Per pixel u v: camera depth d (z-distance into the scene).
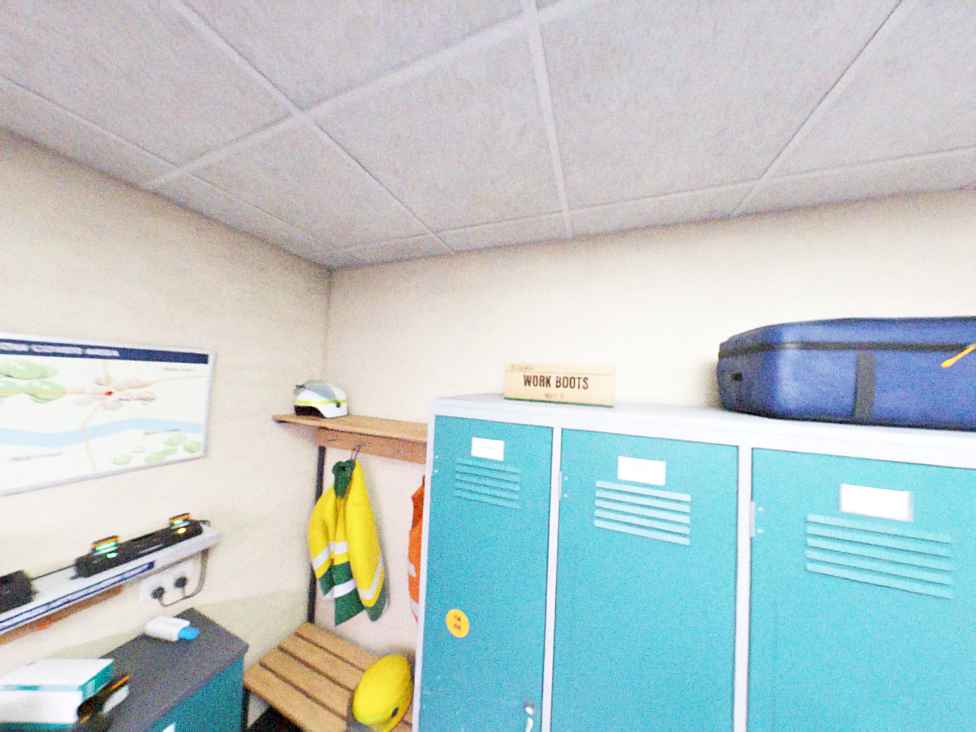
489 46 0.530
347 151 0.802
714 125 0.668
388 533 1.483
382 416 1.543
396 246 1.395
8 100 0.672
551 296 1.247
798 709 0.524
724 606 0.575
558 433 0.716
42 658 0.835
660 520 0.625
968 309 0.801
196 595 1.179
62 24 0.514
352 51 0.548
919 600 0.477
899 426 0.593
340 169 0.876
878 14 0.451
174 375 1.099
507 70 0.571
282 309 1.485
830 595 0.519
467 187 0.935
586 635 0.665
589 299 1.188
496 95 0.623
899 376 0.569
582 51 0.531
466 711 0.759
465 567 0.785
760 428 0.572
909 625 0.480
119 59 0.574
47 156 0.827
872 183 0.822
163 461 1.071
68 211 0.866
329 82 0.610
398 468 1.485
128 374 0.987
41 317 0.828
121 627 0.985
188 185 0.981
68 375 0.870
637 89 0.595
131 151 0.830
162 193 1.033
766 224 0.986
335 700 1.227
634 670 0.625
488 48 0.533
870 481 0.509
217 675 0.941
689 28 0.487
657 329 1.090
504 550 0.748
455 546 0.800
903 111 0.606
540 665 0.698
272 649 1.438
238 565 1.322
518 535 0.737
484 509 0.775
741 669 0.558
